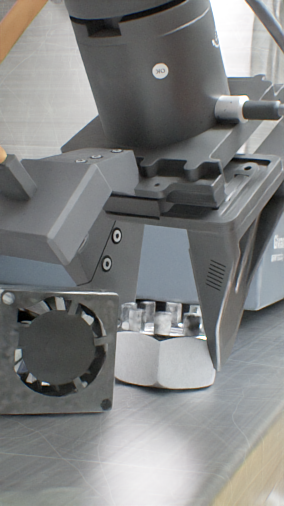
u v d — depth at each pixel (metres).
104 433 0.265
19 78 0.632
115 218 0.318
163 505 0.200
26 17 0.237
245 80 0.347
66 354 0.285
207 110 0.312
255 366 0.409
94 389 0.289
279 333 0.543
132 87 0.301
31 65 0.628
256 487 0.275
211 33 0.304
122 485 0.214
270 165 0.314
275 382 0.370
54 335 0.284
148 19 0.285
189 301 0.586
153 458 0.240
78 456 0.237
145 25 0.286
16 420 0.274
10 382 0.277
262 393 0.344
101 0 0.282
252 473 0.265
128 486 0.213
